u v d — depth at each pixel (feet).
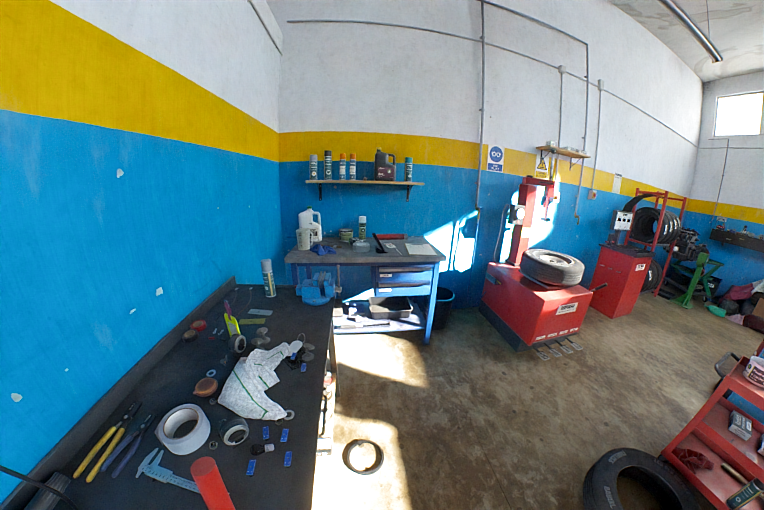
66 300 0.931
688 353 4.366
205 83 2.426
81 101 0.910
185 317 2.316
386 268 5.435
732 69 4.665
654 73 6.357
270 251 5.731
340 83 5.668
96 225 1.209
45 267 0.794
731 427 1.343
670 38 5.367
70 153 0.919
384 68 5.672
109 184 1.306
